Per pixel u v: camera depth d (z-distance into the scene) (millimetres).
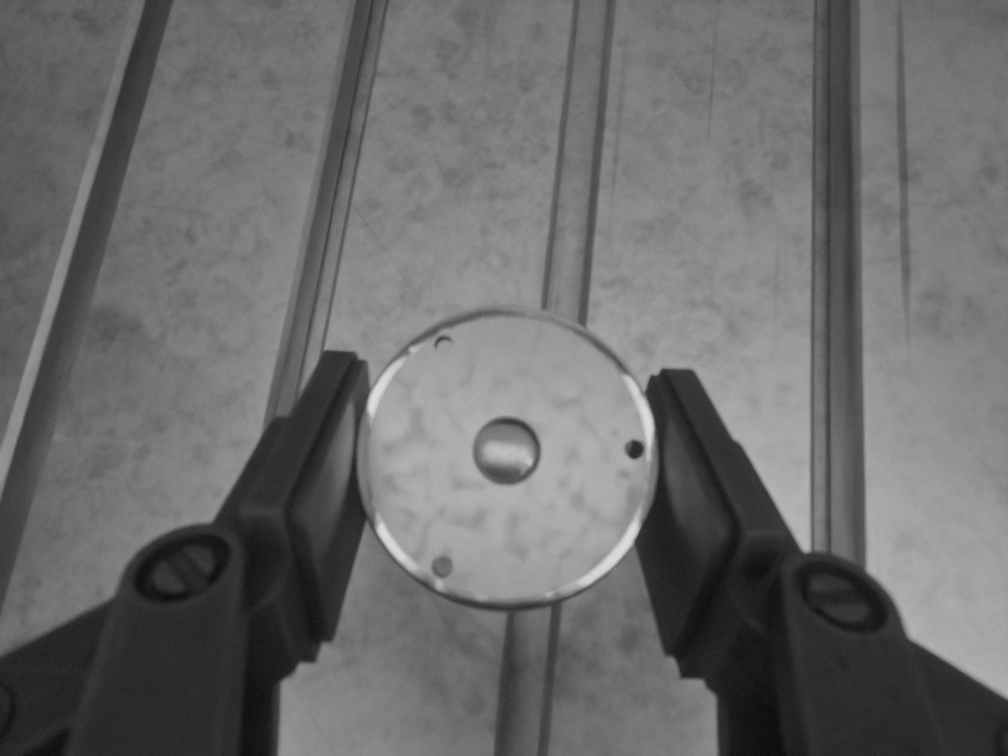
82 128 145
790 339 121
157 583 58
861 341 121
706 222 128
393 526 88
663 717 108
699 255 127
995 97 130
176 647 52
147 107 145
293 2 149
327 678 113
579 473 89
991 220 124
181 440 125
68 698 53
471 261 130
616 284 127
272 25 148
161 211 138
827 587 62
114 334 132
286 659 70
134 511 123
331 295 132
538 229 131
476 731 109
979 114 130
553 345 93
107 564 121
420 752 109
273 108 142
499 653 112
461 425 91
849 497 117
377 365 126
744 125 133
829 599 62
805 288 124
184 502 122
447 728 110
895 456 115
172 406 127
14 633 119
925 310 121
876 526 112
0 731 50
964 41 134
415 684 112
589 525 87
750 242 127
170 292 133
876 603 62
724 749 69
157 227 137
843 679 53
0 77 150
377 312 129
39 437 135
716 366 121
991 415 115
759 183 130
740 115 134
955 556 110
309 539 68
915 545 111
